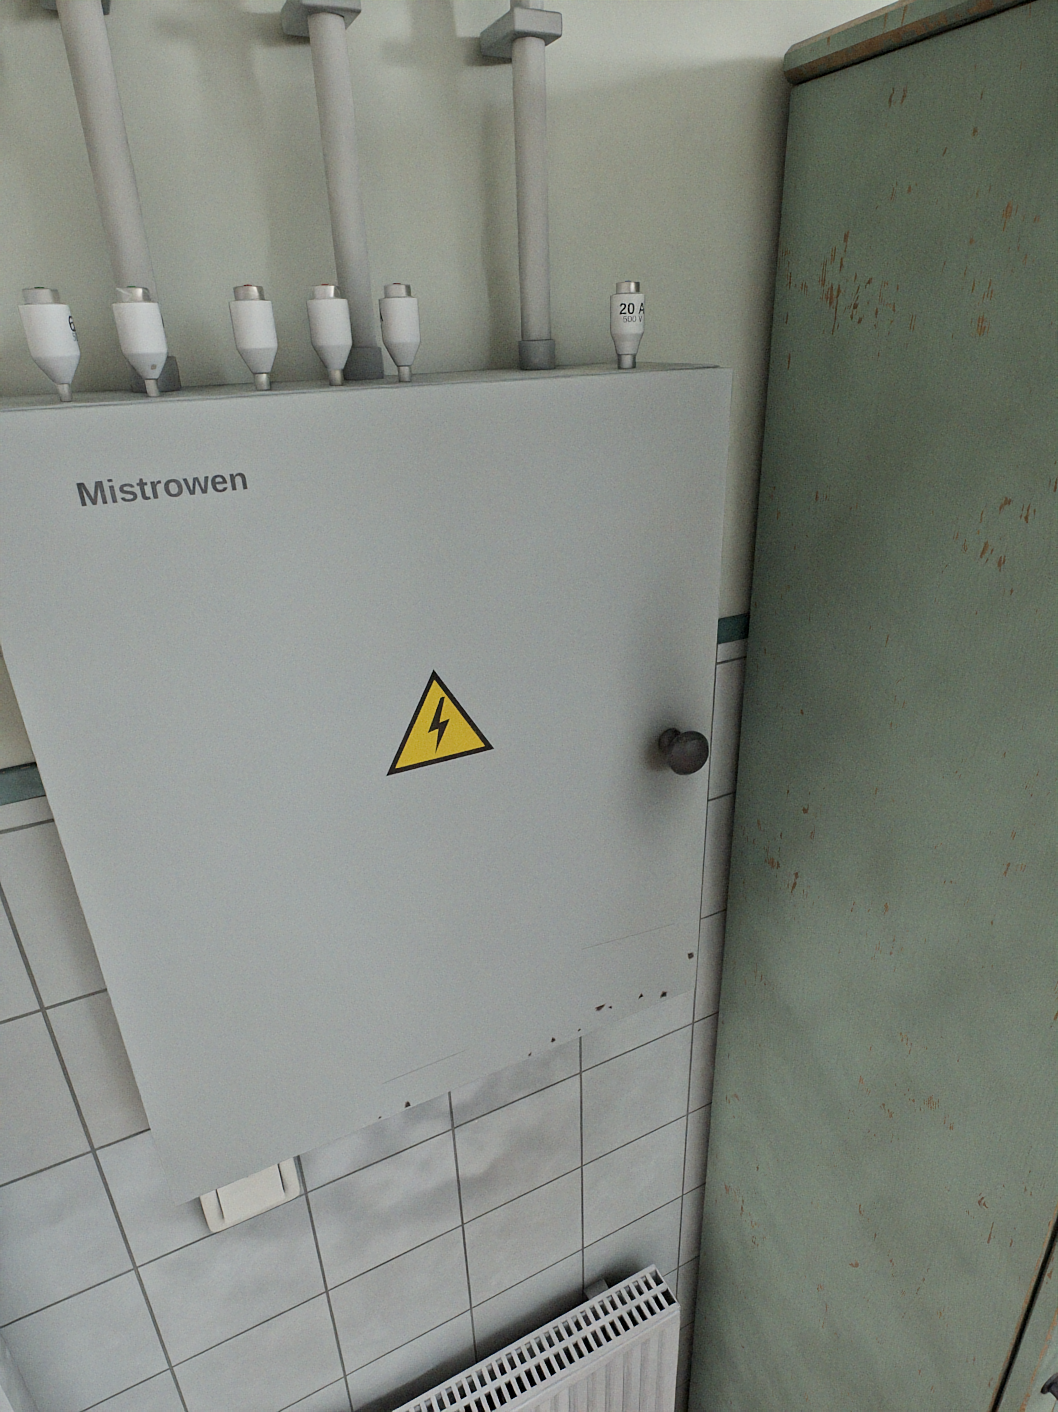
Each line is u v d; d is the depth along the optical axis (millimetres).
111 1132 677
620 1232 1062
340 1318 881
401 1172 844
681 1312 1207
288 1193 774
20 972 597
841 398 622
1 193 443
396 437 457
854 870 715
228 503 430
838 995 768
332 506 454
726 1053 969
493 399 473
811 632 702
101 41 404
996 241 495
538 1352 979
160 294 490
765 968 863
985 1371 699
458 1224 913
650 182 597
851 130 567
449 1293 949
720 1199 1057
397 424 454
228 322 511
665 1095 1000
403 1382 970
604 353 628
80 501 400
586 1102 937
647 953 702
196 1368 813
